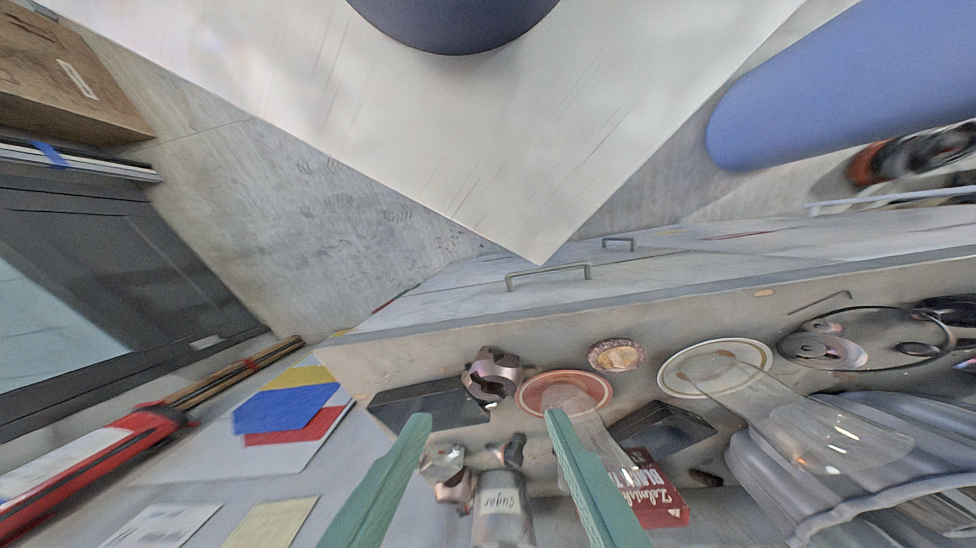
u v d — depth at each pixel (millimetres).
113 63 742
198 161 876
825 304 181
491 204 177
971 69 389
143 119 810
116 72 753
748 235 428
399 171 167
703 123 795
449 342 207
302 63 139
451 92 145
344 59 138
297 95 146
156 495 506
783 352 192
